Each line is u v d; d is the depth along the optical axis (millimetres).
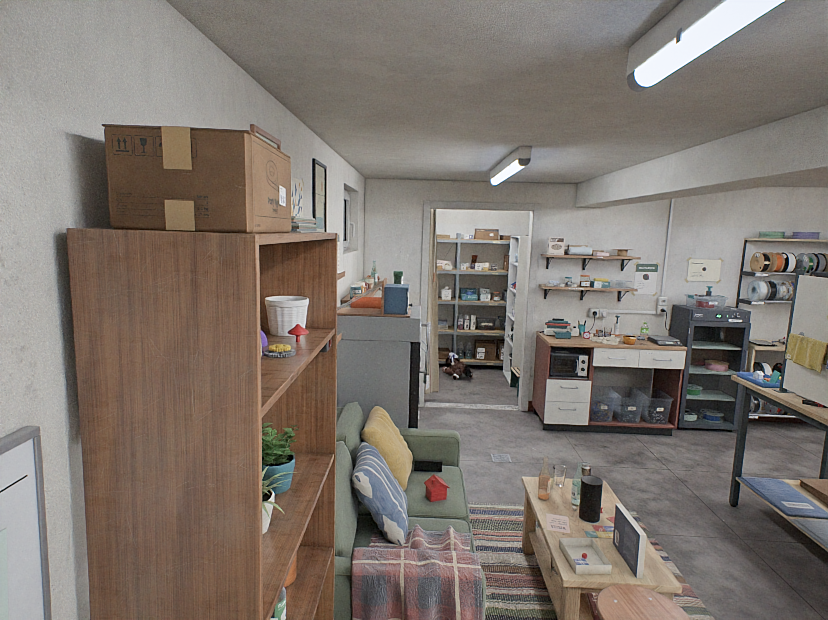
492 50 1443
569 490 2896
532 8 1173
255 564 930
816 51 1425
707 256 5162
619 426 4905
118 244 850
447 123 2422
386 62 1569
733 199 5075
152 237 847
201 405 888
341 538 2075
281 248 1636
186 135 875
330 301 1658
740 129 2433
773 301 5013
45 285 842
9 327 774
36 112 816
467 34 1332
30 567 813
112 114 1006
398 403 3320
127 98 1054
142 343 874
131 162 882
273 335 1531
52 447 872
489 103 2028
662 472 4142
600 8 1167
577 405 4813
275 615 1400
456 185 5120
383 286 3223
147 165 882
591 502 2558
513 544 3111
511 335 6597
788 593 2807
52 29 848
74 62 899
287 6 1200
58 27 861
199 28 1356
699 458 4431
